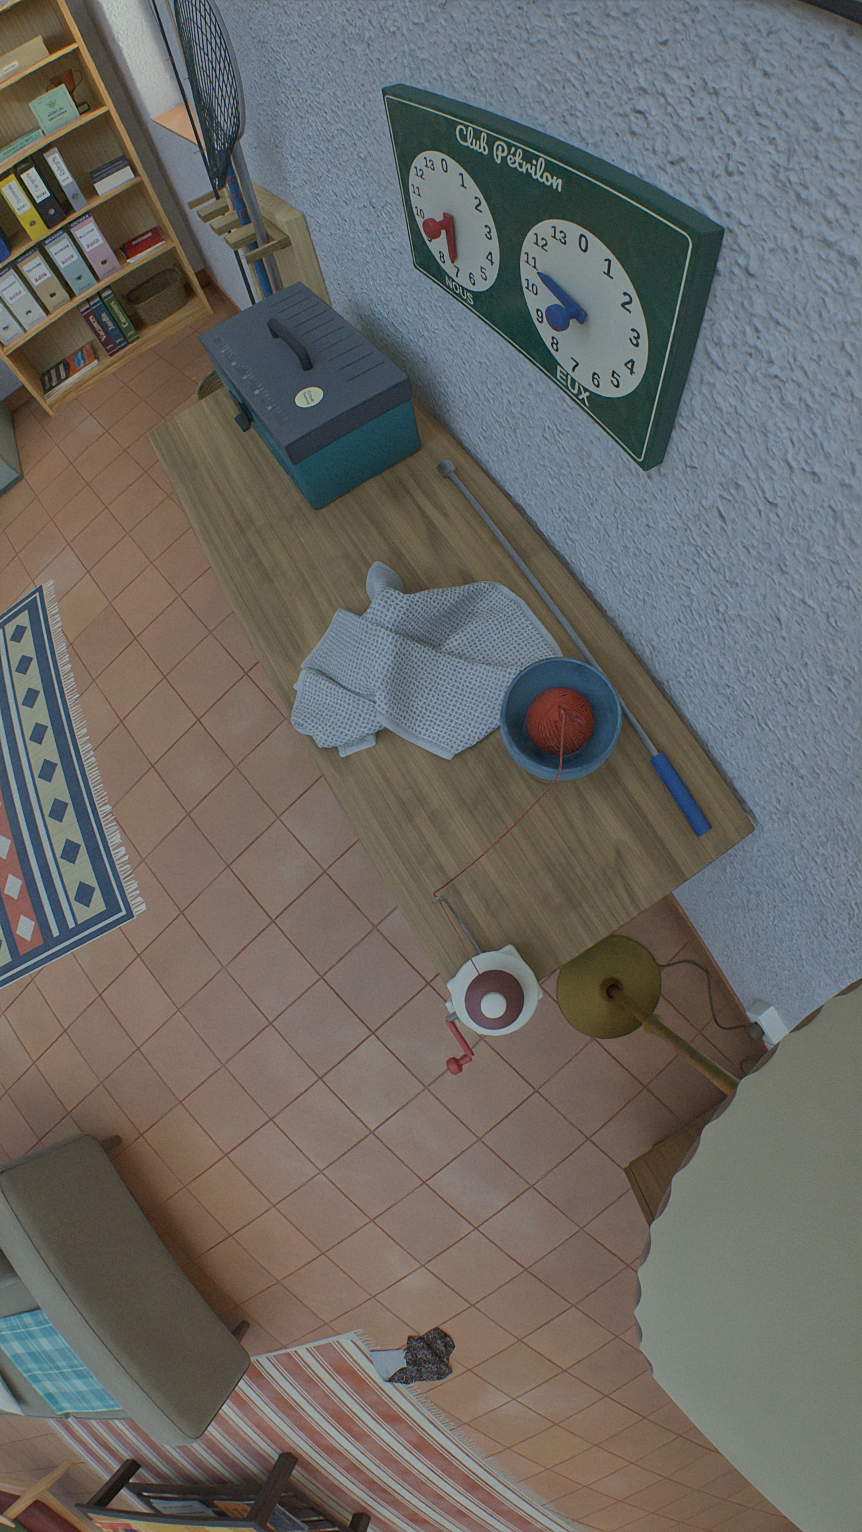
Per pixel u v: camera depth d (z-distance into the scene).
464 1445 1.119
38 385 2.182
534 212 0.406
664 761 0.798
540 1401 1.162
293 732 1.758
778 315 0.312
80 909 1.686
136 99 1.227
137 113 1.355
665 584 0.696
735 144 0.230
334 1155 1.451
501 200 0.427
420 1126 1.456
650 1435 1.064
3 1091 1.556
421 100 0.383
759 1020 1.139
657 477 0.576
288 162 0.773
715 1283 0.192
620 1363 1.182
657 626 0.779
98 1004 1.610
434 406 1.018
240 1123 1.492
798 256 0.263
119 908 1.675
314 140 0.644
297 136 0.672
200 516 0.999
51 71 1.008
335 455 0.882
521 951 0.777
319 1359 1.259
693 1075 1.418
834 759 0.557
